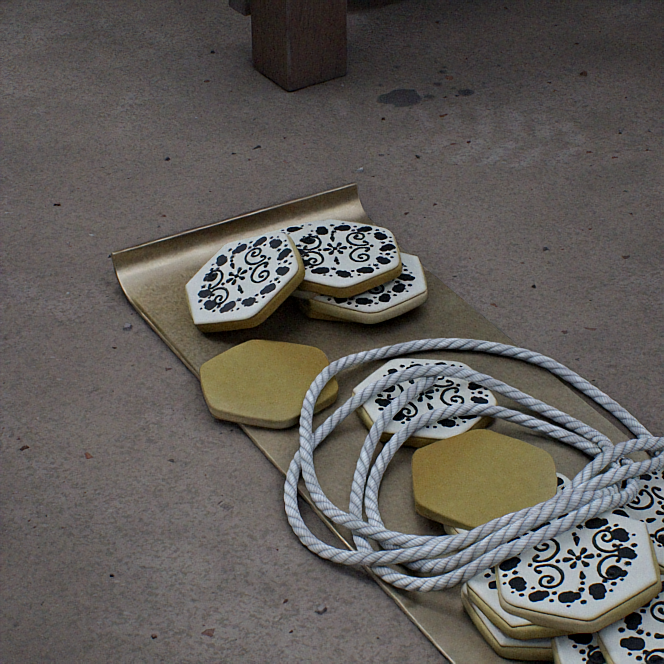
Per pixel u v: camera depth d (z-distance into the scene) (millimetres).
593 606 803
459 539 876
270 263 1079
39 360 1061
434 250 1172
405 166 1276
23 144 1309
